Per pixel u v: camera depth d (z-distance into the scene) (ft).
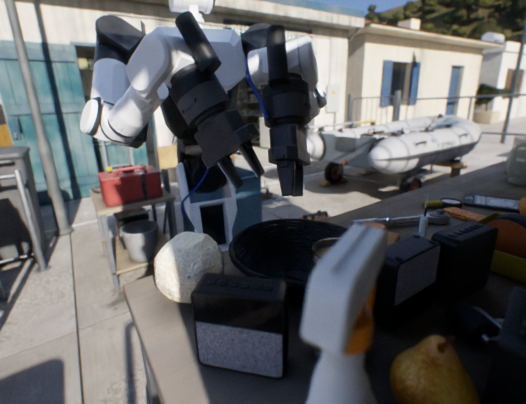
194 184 2.981
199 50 1.537
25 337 5.177
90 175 13.371
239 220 6.587
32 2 11.125
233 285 1.088
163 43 1.483
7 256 7.621
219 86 1.620
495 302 1.466
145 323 1.428
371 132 13.151
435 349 0.856
